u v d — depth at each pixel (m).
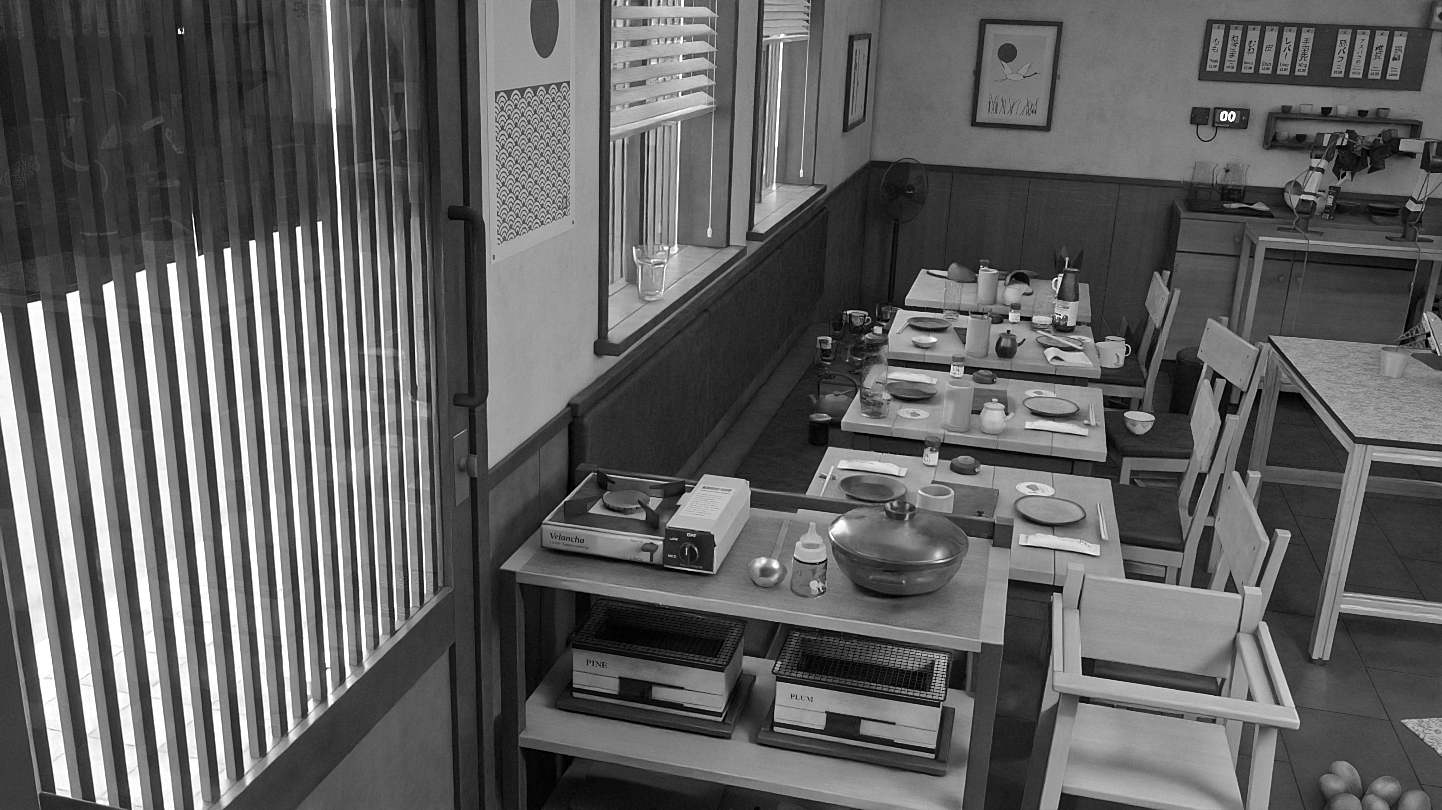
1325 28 6.284
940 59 6.797
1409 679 3.607
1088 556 2.640
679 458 3.450
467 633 2.163
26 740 1.181
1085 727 2.339
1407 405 3.735
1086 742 2.291
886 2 6.780
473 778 2.263
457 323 1.986
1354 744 3.273
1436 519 4.782
